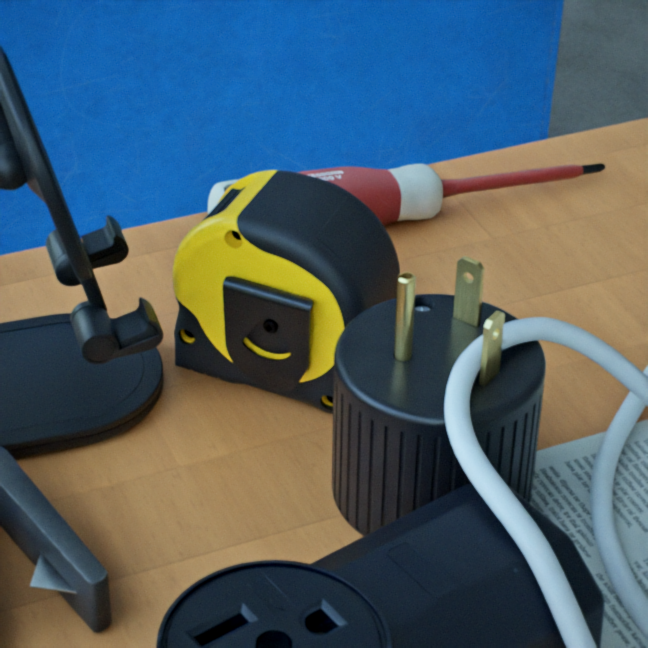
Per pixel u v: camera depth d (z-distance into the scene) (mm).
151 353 597
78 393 578
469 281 523
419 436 499
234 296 559
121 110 1865
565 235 680
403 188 671
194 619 432
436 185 675
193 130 1919
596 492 545
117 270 654
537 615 450
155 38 1831
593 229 684
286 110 1956
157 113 1887
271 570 447
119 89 1849
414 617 436
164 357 610
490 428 499
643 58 2663
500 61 2043
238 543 533
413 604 439
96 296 554
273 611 435
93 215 1930
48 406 572
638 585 512
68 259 577
